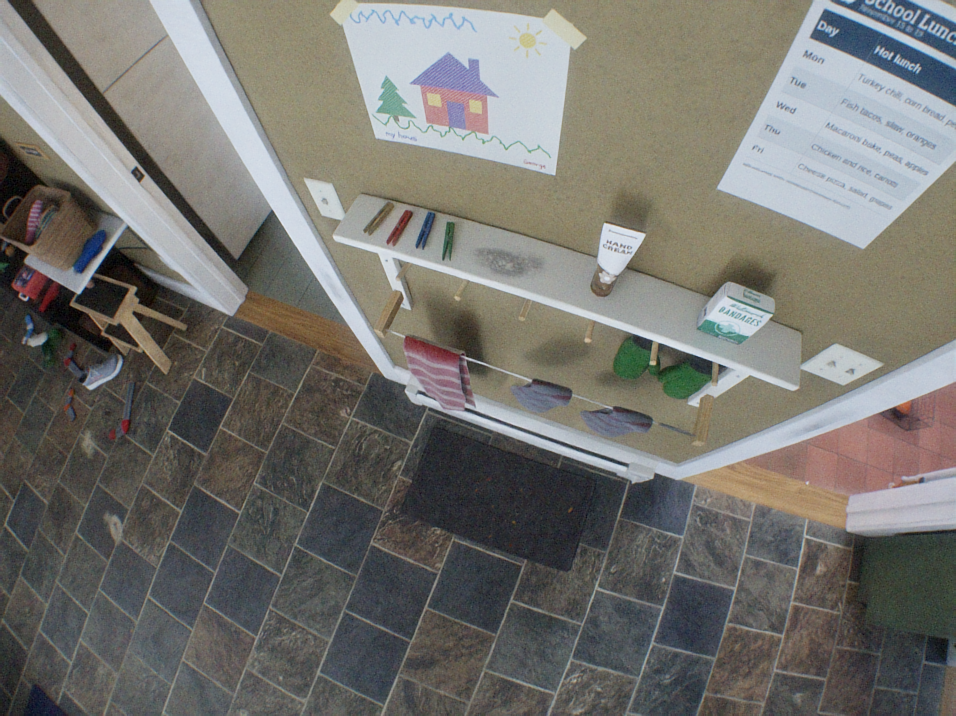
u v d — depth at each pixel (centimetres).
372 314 129.8
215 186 184.5
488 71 43.5
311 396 190.3
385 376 190.6
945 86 22.8
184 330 205.7
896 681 122.5
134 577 155.2
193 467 177.1
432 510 168.7
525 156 53.6
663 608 149.3
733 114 36.5
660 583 153.3
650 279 65.0
